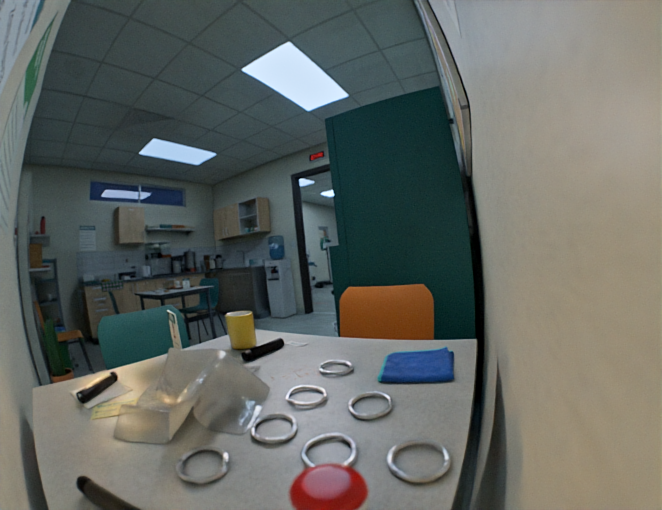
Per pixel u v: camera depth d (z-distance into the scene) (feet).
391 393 1.278
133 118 7.815
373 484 0.652
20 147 1.617
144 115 7.968
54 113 5.192
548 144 0.360
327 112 10.748
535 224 0.557
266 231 15.752
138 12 3.435
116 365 2.519
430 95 4.171
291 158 15.130
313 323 12.569
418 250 4.451
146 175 13.858
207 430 0.990
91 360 7.019
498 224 1.343
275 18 5.105
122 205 12.441
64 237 9.160
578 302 0.304
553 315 0.437
